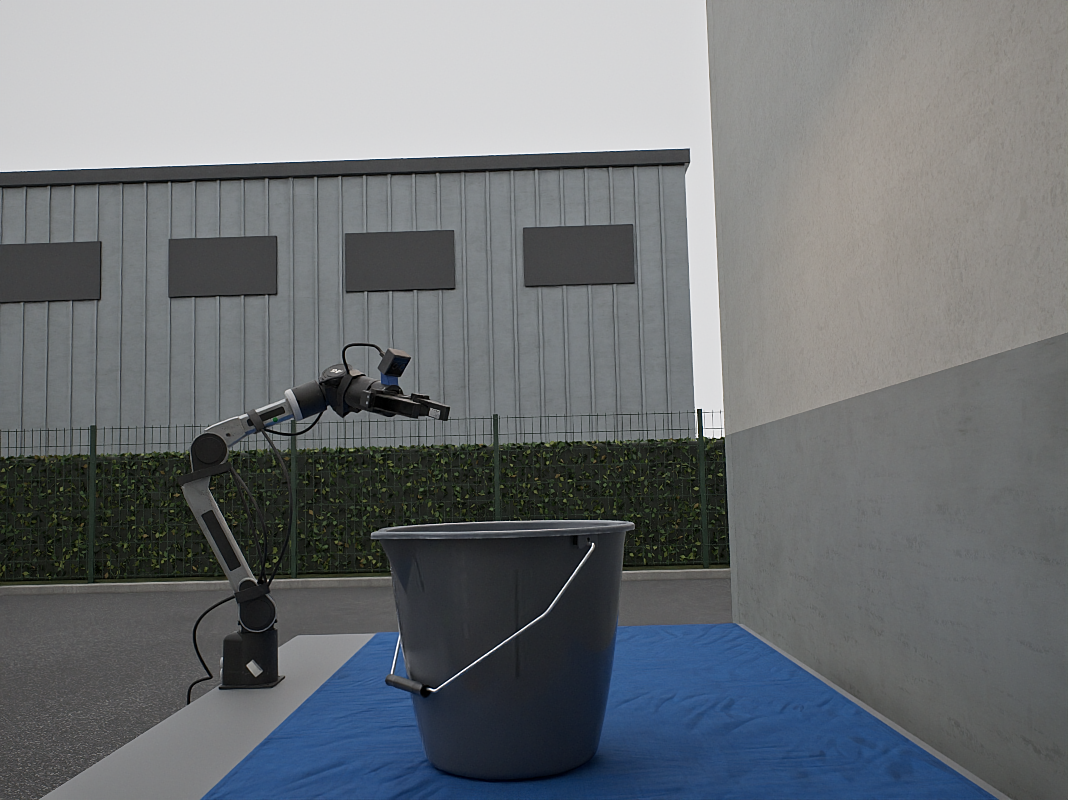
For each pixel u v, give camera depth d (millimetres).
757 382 2643
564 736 1068
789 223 2242
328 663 1835
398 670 1738
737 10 2773
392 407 1622
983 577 1269
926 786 1011
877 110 1625
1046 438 1097
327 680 1663
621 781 1054
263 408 1684
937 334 1398
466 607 1045
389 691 1558
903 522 1557
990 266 1224
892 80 1551
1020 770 1181
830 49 1882
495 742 1050
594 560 1080
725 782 1041
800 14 2095
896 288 1559
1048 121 1073
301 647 2033
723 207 3082
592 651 1084
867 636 1756
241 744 1257
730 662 1732
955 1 1306
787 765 1098
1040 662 1125
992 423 1231
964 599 1331
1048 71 1070
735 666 1694
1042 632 1118
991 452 1236
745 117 2703
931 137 1400
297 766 1145
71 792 1070
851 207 1779
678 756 1145
